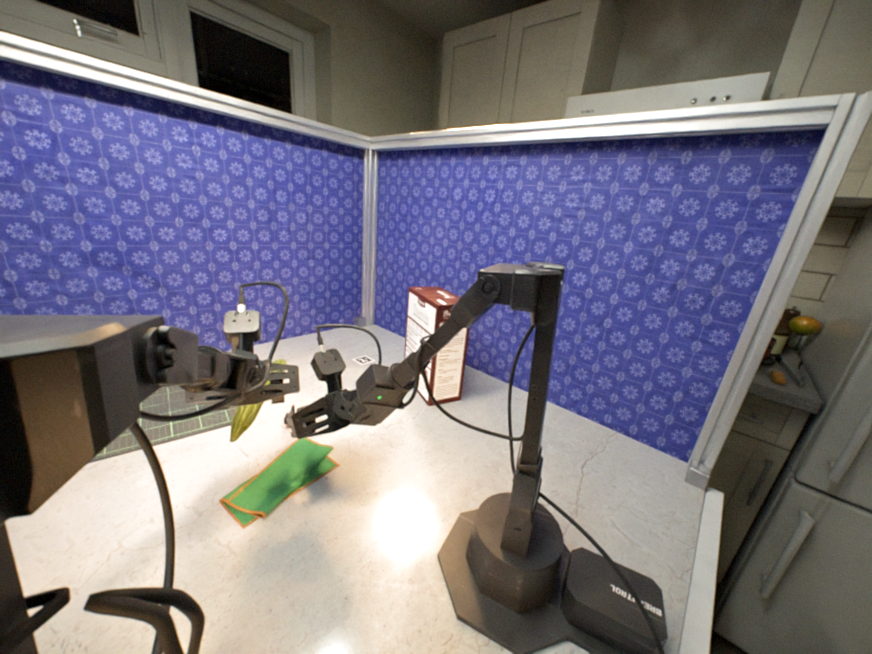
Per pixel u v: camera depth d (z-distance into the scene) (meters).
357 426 0.790
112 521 0.513
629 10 1.499
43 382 0.105
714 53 1.352
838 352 0.962
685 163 0.681
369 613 0.431
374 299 1.440
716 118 0.616
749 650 1.085
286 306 0.480
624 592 0.434
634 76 1.533
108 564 0.455
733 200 0.645
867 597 0.885
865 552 0.871
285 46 1.687
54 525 0.498
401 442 0.752
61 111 0.711
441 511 0.589
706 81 1.048
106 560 0.460
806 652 0.990
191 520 0.527
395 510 0.581
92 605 0.125
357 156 1.237
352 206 1.280
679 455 0.790
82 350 0.107
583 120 0.752
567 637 0.423
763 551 1.010
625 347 0.822
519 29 1.508
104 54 1.248
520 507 0.411
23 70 0.662
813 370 1.106
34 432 0.107
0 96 0.652
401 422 0.822
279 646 0.390
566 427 0.872
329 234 1.243
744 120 0.587
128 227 0.838
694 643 0.438
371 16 1.796
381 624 0.421
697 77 1.398
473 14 1.850
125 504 0.542
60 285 0.781
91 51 1.224
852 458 0.812
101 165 0.775
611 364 0.851
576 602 0.420
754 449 1.054
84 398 0.109
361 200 1.301
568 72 1.422
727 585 1.153
